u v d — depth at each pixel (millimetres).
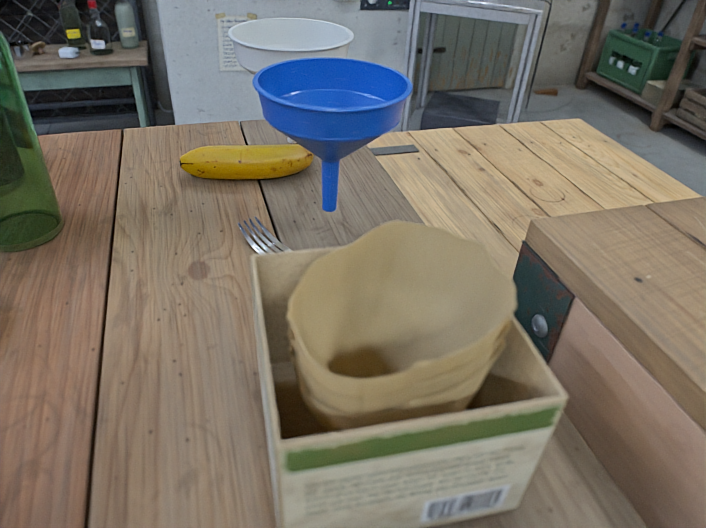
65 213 523
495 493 281
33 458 311
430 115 2269
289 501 241
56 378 359
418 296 326
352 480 242
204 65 2111
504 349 294
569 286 398
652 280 375
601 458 389
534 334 446
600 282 371
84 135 668
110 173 592
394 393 244
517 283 461
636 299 358
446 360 235
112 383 358
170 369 371
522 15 1885
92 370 367
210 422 338
